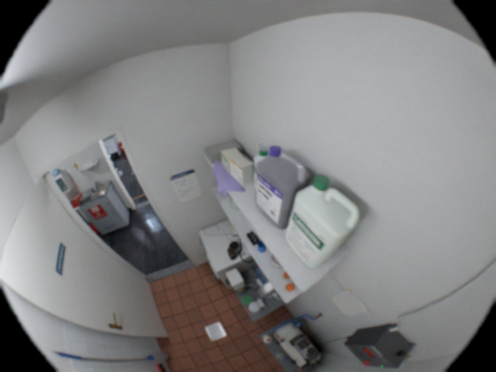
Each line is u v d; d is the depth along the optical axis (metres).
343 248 0.518
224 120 1.086
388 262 0.348
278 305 1.096
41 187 0.372
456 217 0.131
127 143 0.788
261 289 1.048
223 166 0.983
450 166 0.142
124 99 0.634
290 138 0.646
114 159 4.818
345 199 0.334
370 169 0.368
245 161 0.807
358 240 0.466
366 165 0.377
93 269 0.717
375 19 0.143
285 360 0.884
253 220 0.653
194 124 0.986
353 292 0.520
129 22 0.172
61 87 0.262
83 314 0.312
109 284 0.823
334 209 0.369
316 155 0.550
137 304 1.054
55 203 0.515
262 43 0.528
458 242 0.115
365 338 0.331
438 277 0.155
